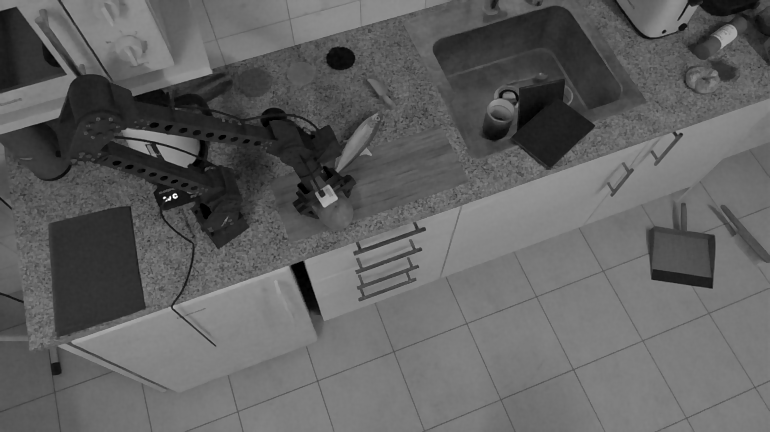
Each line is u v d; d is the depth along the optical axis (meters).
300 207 1.362
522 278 2.313
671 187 2.233
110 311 1.310
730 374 2.166
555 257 2.353
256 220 1.417
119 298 1.323
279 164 1.484
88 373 2.133
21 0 0.830
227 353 1.859
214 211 1.257
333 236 1.402
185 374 1.890
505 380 2.145
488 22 1.691
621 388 2.139
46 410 2.076
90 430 2.050
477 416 2.090
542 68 1.840
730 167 2.544
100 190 1.445
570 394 2.128
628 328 2.234
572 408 2.107
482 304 2.266
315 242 1.395
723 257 2.364
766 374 2.168
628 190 2.053
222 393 2.110
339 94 1.578
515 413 2.097
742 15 1.722
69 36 0.911
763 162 2.557
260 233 1.403
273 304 1.616
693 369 2.172
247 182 1.461
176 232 1.349
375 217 1.425
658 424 2.088
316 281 1.690
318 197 1.237
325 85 1.590
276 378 2.136
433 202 1.445
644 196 2.202
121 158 1.020
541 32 1.812
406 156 1.499
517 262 2.342
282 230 1.407
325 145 1.230
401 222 1.425
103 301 1.320
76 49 0.937
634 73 1.624
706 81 1.582
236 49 1.581
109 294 1.327
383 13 1.670
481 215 1.715
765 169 2.542
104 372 2.135
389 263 1.786
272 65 1.616
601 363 2.177
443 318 2.240
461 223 1.712
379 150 1.505
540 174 1.489
